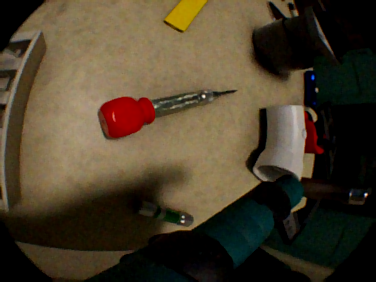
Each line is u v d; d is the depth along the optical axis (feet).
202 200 0.561
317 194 0.626
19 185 0.290
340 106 4.021
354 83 3.259
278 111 0.608
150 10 0.454
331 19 0.397
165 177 0.496
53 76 0.336
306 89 0.949
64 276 2.326
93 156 0.399
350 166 7.396
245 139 0.655
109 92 0.415
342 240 2.734
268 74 0.744
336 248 2.717
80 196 0.377
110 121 0.336
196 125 0.545
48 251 2.283
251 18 0.711
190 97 0.471
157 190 0.484
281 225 1.801
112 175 0.422
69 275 2.403
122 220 0.430
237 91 0.634
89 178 0.392
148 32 0.457
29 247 2.046
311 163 1.018
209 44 0.570
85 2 0.343
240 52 0.650
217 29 0.591
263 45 0.655
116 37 0.411
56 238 0.327
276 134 0.618
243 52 0.660
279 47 0.603
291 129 0.586
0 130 0.208
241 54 0.653
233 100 0.623
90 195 0.391
